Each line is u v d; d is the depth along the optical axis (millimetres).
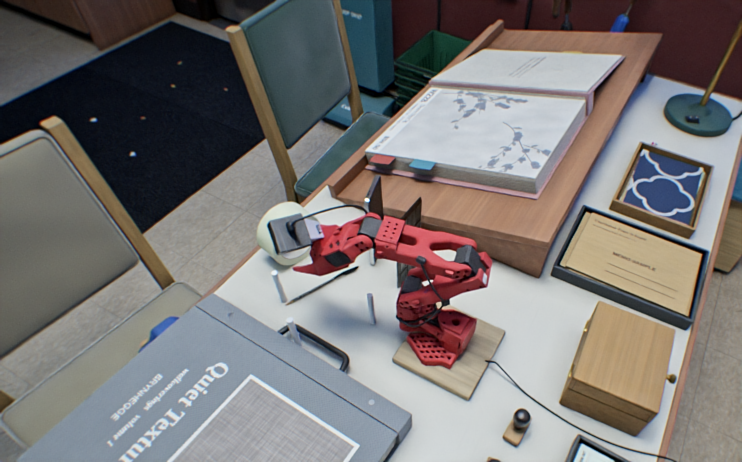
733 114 1319
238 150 2279
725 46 1799
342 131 2417
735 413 1612
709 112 1266
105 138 2281
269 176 2191
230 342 766
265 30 1224
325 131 2410
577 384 720
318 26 1392
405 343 822
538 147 961
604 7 1900
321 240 683
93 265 1058
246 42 1189
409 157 1014
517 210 903
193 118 2408
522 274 945
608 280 911
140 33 2881
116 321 1702
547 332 867
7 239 910
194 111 2442
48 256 981
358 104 1686
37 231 946
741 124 1292
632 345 749
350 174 1054
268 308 867
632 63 1228
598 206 1072
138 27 2873
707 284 953
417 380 798
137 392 709
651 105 1325
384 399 729
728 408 1621
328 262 676
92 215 1020
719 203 1098
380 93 2451
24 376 1563
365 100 2403
